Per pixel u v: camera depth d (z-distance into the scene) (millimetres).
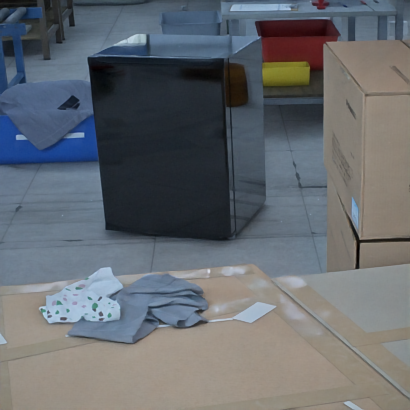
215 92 3505
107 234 3933
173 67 3506
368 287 2232
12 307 2206
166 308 2168
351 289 2226
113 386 1872
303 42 5577
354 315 2105
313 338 2023
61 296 2216
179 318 2107
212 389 1851
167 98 3569
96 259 3703
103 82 3612
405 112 2244
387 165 2304
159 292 2221
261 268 3577
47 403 1821
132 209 3829
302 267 3573
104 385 1877
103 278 2331
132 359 1968
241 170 3786
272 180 4477
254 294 2229
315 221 3990
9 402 1827
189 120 3585
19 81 5732
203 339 2038
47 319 2126
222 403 1803
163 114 3603
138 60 3552
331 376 1879
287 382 1865
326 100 2790
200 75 3491
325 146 2876
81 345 2030
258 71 3854
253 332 2059
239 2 5235
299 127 5268
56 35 7680
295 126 5288
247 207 3917
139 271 3588
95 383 1885
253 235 3873
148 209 3808
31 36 7086
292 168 4628
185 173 3690
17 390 1868
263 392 1834
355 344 1983
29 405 1816
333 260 2884
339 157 2627
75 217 4121
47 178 4609
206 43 3745
